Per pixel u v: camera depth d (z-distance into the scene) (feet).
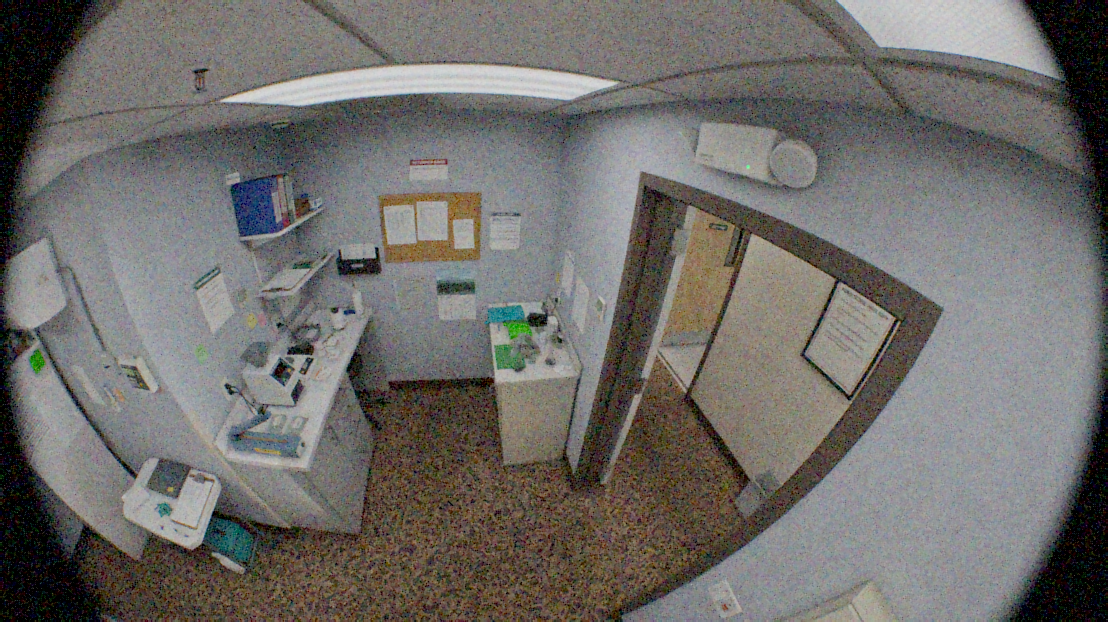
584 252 5.676
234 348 3.703
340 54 1.319
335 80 1.991
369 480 5.998
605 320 4.842
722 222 9.895
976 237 0.554
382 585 3.984
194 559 2.374
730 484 6.763
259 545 3.626
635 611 3.432
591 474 6.294
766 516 1.685
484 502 6.130
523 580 4.658
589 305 5.518
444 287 7.613
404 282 7.286
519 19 1.104
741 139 1.749
